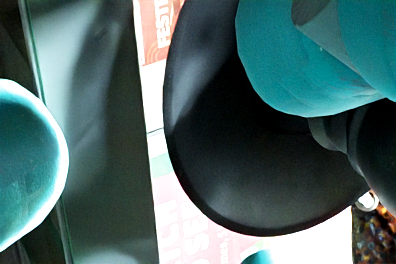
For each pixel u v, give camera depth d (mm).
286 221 407
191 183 367
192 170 365
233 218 389
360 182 418
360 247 434
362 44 86
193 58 341
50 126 139
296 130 369
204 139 366
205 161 370
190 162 363
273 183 399
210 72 351
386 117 301
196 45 338
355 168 329
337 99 113
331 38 97
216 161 375
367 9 83
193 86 348
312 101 117
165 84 335
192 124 357
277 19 110
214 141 370
